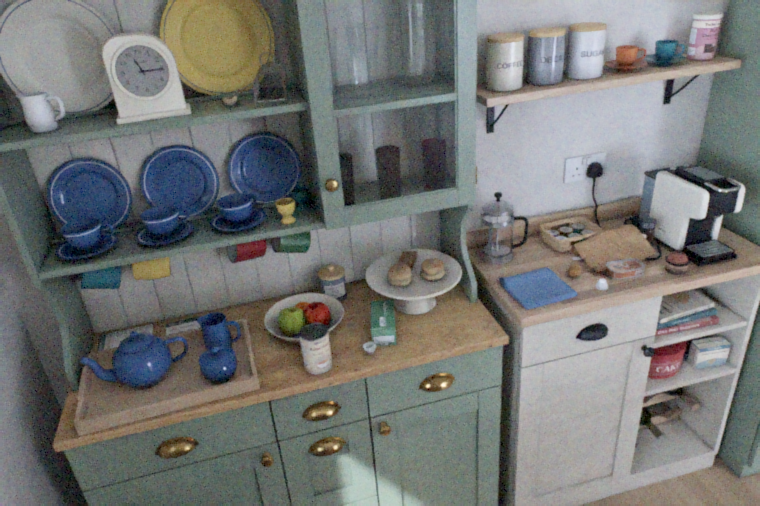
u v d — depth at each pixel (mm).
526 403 1749
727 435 2169
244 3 1431
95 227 1429
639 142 1977
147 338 1472
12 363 1574
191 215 1601
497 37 1584
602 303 1631
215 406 1430
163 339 1630
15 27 1333
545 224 1951
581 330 1670
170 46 1421
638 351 1776
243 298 1812
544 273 1731
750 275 1737
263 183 1636
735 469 2165
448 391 1630
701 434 2198
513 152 1867
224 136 1578
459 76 1423
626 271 1700
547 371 1712
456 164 1532
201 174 1590
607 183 2018
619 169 2005
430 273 1637
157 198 1572
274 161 1629
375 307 1639
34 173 1496
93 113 1411
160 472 1491
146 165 1542
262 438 1529
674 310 1862
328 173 1446
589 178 1978
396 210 1541
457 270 1695
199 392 1420
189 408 1427
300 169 1640
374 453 1661
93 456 1415
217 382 1471
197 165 1578
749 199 1874
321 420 1518
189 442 1459
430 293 1599
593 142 1929
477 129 1798
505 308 1672
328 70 1339
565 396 1793
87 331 1674
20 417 1561
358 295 1815
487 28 1666
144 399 1457
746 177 1869
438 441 1720
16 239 1341
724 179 1701
